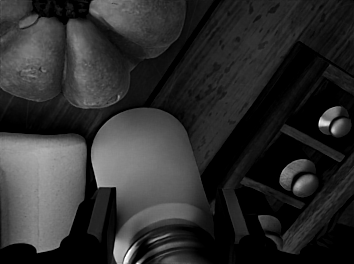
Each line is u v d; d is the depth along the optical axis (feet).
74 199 0.838
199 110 0.856
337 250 4.798
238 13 0.777
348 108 0.891
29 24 0.622
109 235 0.530
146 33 0.636
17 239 0.842
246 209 0.581
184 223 0.597
